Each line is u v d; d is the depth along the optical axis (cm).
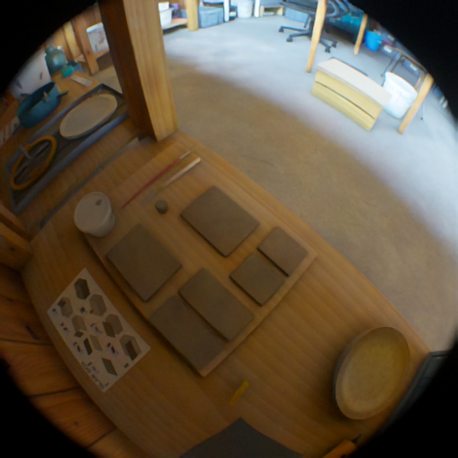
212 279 39.3
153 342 36.4
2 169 55.9
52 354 33.6
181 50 140.6
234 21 184.3
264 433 28.8
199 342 34.9
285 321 37.9
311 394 31.8
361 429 26.5
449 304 62.0
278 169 88.3
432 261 71.3
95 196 40.9
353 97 93.8
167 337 35.1
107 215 39.3
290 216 46.2
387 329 32.1
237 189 47.3
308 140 95.7
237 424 29.9
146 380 33.3
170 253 41.9
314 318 37.9
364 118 97.9
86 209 39.7
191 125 99.0
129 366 34.2
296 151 92.6
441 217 80.5
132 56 32.3
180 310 37.1
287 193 83.8
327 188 85.0
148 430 28.7
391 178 88.7
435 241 75.1
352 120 104.8
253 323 36.8
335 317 37.8
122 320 37.7
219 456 26.5
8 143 62.5
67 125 58.3
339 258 42.4
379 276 70.2
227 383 33.5
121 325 37.3
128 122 58.9
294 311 38.6
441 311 61.4
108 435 25.5
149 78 38.6
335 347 35.4
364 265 72.1
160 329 35.7
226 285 39.5
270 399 32.0
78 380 31.8
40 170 50.4
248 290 38.5
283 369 34.3
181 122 100.1
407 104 96.9
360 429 26.6
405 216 80.4
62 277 40.6
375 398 27.5
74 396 28.5
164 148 53.9
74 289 39.7
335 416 29.1
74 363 33.3
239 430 29.3
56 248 43.3
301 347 35.8
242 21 184.9
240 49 139.7
